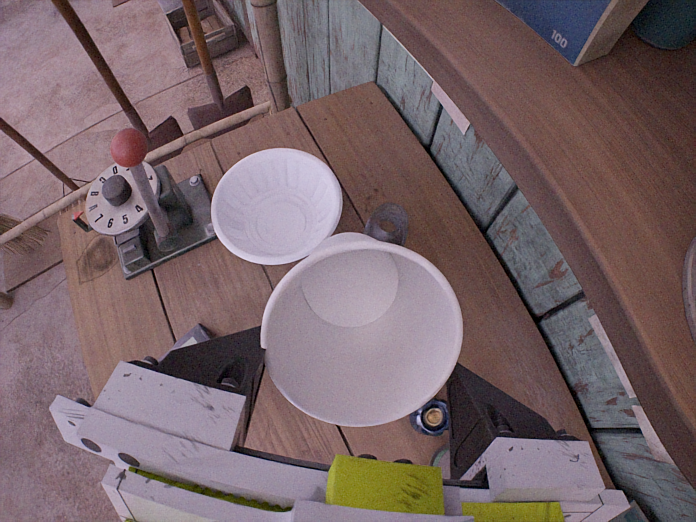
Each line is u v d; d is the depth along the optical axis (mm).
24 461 1121
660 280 115
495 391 158
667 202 127
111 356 536
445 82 161
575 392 520
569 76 150
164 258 577
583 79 150
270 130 676
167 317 566
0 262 1406
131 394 106
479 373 528
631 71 155
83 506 1075
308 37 969
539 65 151
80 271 584
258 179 596
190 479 91
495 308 562
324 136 670
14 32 2010
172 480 94
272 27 913
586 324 450
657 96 149
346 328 243
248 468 95
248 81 1717
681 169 133
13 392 1209
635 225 122
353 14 678
